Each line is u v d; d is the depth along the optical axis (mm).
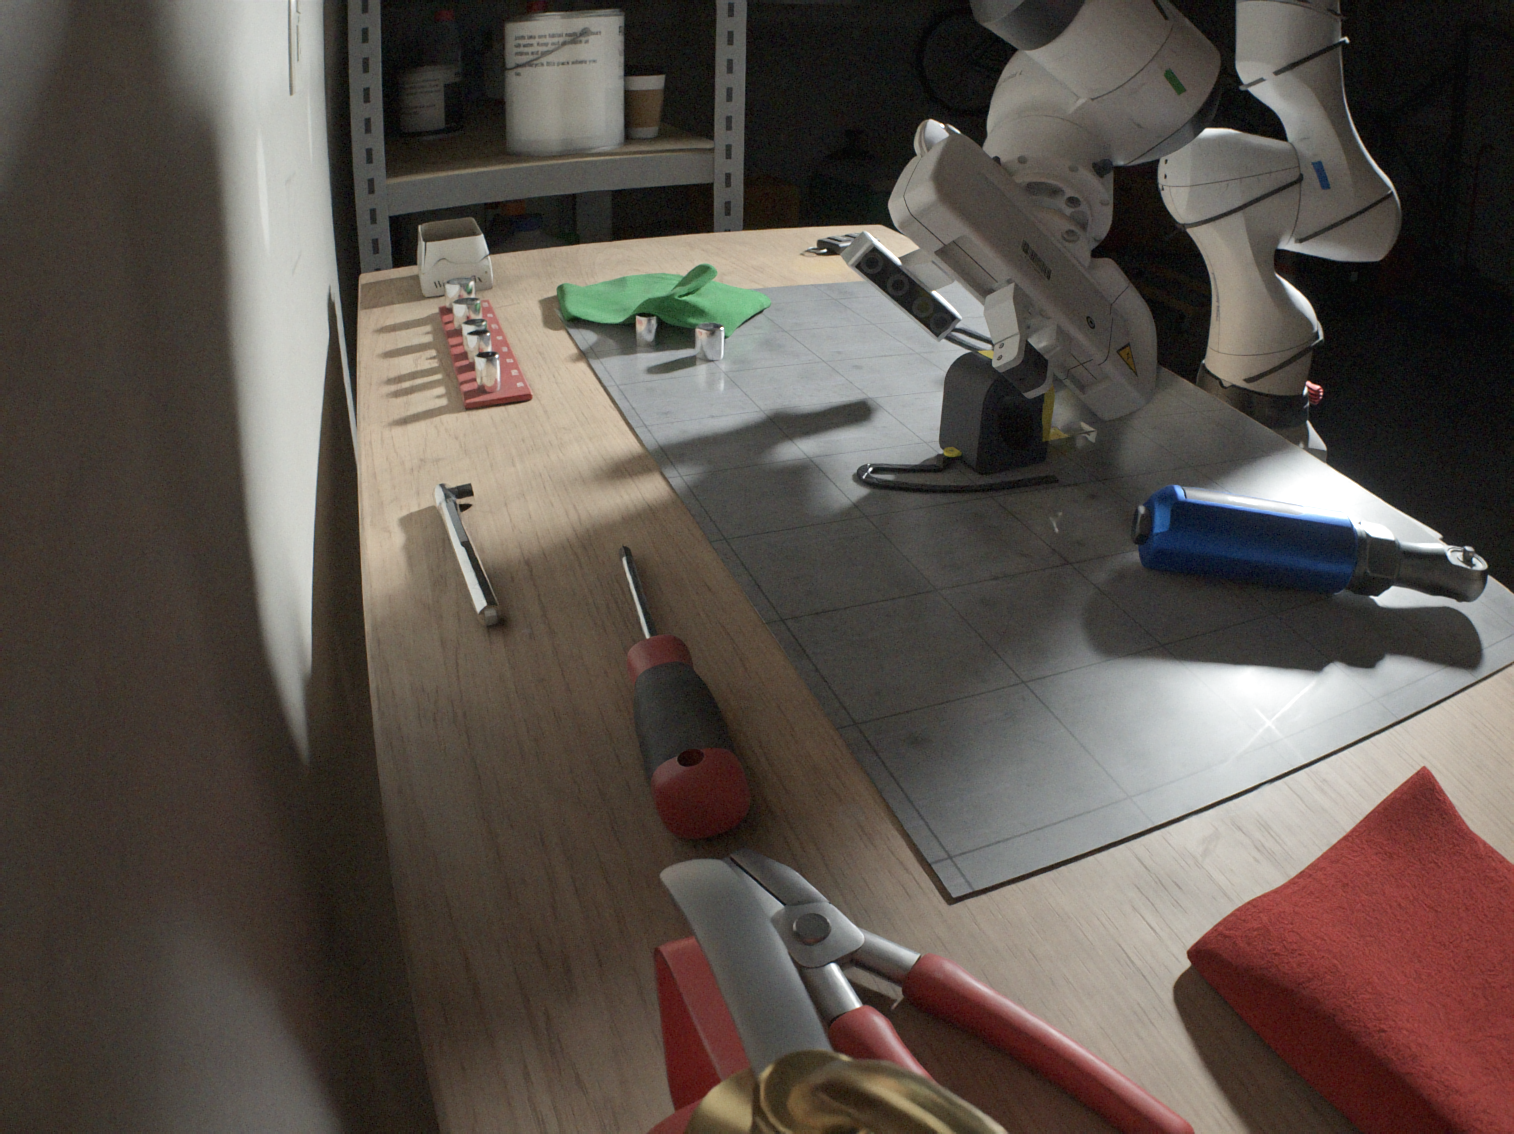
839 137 5366
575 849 346
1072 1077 255
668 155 1195
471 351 727
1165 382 765
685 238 1127
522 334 822
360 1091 294
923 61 4942
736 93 1179
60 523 142
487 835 349
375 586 487
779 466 606
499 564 507
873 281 673
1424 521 2545
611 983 297
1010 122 594
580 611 473
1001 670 438
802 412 678
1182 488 496
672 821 340
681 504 565
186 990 156
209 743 227
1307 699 419
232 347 343
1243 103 5725
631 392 704
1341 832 348
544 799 366
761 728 405
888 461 615
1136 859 343
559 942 310
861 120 5353
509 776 376
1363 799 363
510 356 757
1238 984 278
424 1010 282
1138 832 353
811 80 5134
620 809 364
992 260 530
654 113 1313
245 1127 160
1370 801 362
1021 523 553
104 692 153
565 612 472
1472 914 289
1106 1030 280
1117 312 593
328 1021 283
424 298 927
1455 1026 247
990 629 465
